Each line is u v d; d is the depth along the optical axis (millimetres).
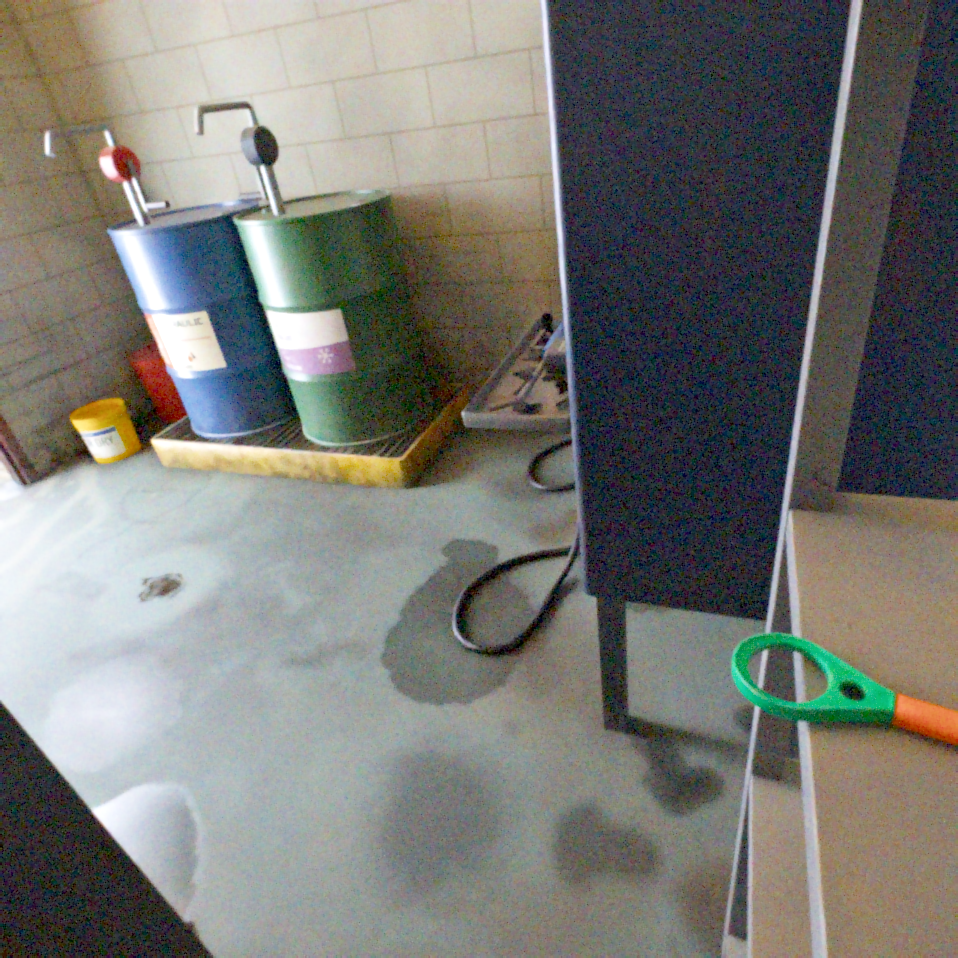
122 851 780
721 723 1411
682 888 1139
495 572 1934
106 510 2578
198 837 1335
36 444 2895
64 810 702
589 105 764
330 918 1169
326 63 2370
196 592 2046
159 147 2801
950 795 327
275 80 2469
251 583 2051
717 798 1269
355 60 2330
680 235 808
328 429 2468
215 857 1294
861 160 399
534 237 2460
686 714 1441
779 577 588
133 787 1458
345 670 1682
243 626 1879
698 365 892
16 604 2111
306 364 2327
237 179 2757
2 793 638
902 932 280
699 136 743
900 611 435
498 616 1783
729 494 986
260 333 2564
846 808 328
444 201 2503
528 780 1352
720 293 830
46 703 1714
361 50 2304
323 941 1138
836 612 441
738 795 1269
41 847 680
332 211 2053
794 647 412
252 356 2569
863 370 822
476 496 2325
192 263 2330
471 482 2413
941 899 289
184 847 1320
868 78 376
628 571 1140
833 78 674
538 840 1243
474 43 2170
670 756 1359
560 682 1561
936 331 770
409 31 2218
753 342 850
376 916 1162
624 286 867
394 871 1226
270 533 2285
